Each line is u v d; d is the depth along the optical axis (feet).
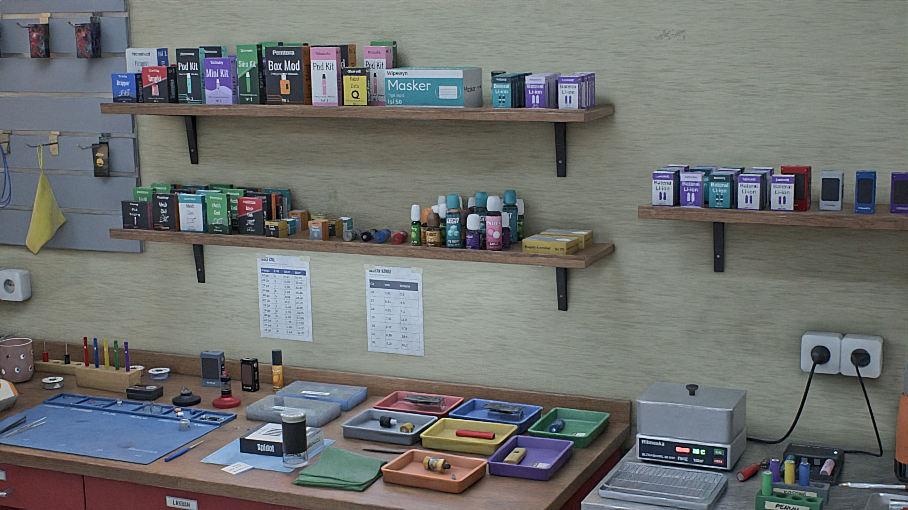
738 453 8.969
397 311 10.527
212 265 11.162
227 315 11.192
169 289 11.385
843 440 9.291
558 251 9.276
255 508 8.908
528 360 10.150
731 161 9.256
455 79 9.350
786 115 9.049
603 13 9.432
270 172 10.772
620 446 9.973
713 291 9.473
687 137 9.350
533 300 10.045
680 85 9.304
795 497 8.123
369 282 10.582
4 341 11.363
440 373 10.476
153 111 10.328
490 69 9.851
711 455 8.824
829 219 8.411
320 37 10.370
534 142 9.815
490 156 9.975
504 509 8.273
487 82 9.879
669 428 8.910
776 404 9.436
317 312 10.830
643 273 9.658
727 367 9.532
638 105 9.450
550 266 9.231
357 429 9.611
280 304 10.956
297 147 10.629
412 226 9.709
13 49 11.521
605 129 9.579
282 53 9.862
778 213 8.533
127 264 11.517
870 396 9.161
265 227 10.373
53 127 11.498
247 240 10.193
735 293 9.412
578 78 8.988
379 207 10.429
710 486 8.556
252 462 9.200
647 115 9.437
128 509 9.353
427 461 8.914
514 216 9.716
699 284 9.505
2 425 10.118
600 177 9.659
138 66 10.638
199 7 10.762
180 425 9.892
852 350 9.023
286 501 8.667
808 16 8.876
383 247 9.730
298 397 10.446
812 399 9.327
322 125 10.502
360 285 10.624
